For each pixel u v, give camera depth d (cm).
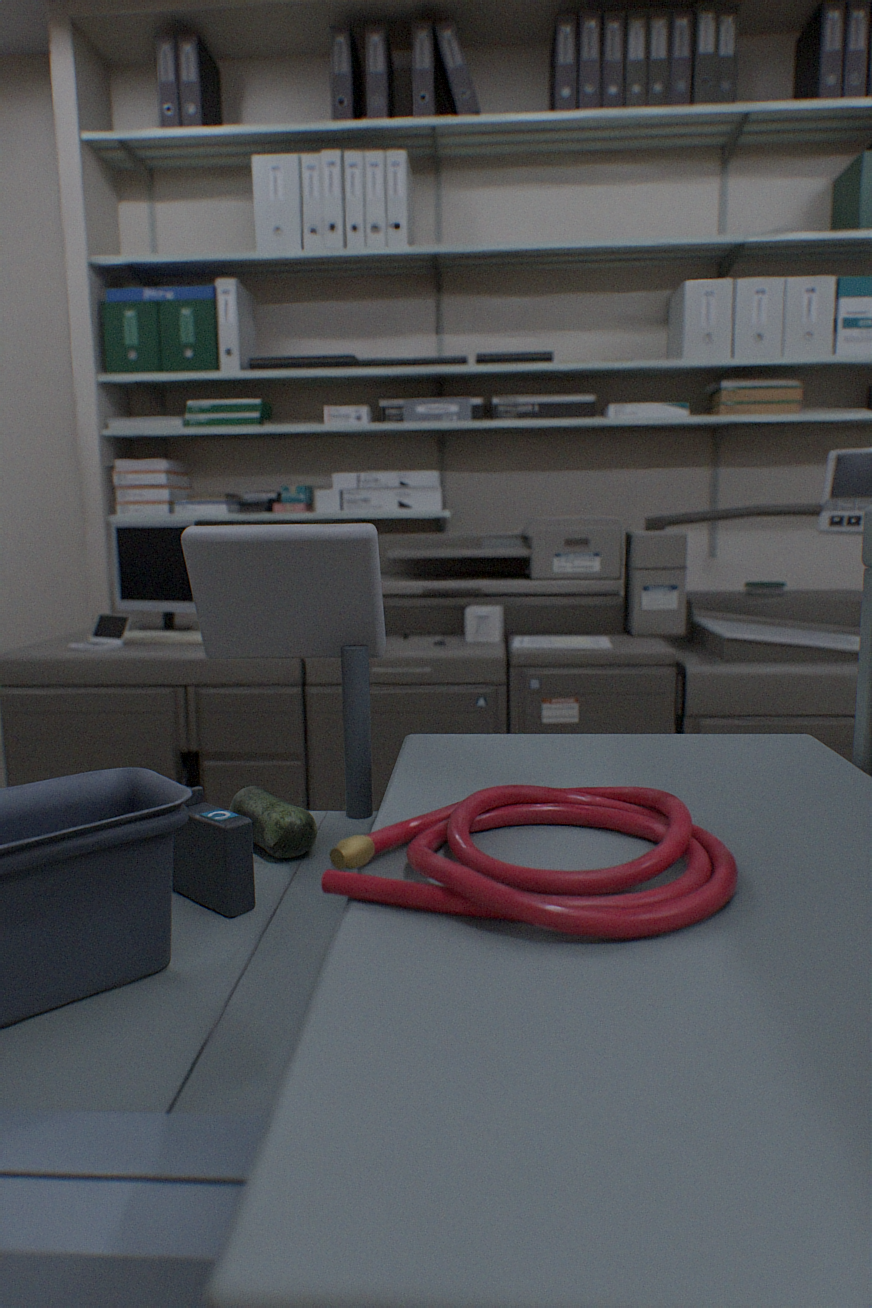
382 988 48.6
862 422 364.1
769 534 386.2
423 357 384.2
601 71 334.8
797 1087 39.8
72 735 283.5
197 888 83.0
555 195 371.4
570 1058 42.1
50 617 411.5
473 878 55.5
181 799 68.3
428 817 71.0
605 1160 35.5
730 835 70.5
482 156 370.9
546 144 357.9
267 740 279.8
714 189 367.3
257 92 372.7
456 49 335.2
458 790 83.1
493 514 392.2
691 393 379.7
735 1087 39.8
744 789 82.0
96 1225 42.8
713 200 368.0
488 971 50.3
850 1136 36.6
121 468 367.0
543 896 56.0
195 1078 57.5
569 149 365.1
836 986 48.1
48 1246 41.6
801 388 347.1
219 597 105.0
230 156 364.8
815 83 333.5
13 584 410.3
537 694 272.4
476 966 50.8
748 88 361.0
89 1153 47.9
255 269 367.0
